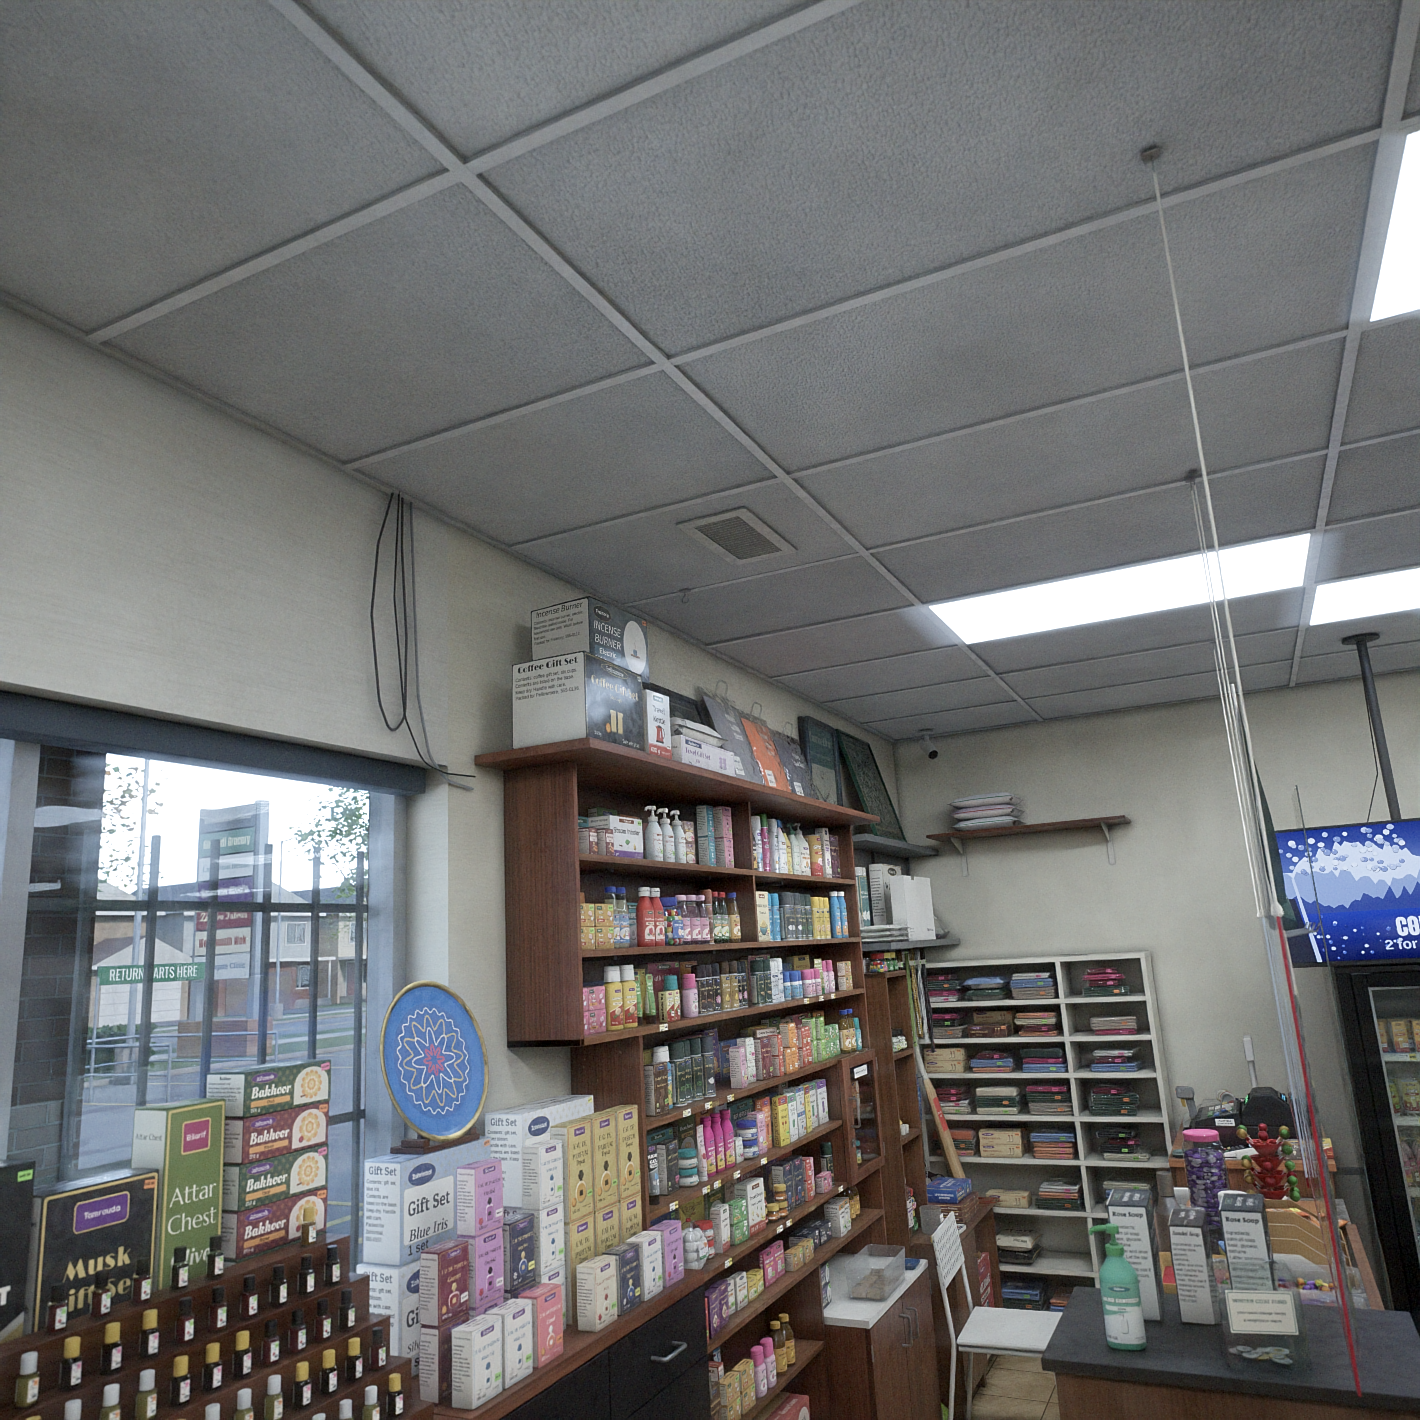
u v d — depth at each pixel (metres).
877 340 2.056
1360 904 4.284
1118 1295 1.774
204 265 1.730
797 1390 3.600
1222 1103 4.667
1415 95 1.520
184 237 1.662
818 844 4.338
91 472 1.885
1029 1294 5.134
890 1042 4.665
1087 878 5.619
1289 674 5.103
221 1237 1.710
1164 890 5.445
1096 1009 5.483
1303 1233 2.711
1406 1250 4.047
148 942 2.095
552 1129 2.376
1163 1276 2.765
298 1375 1.640
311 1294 1.792
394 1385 1.739
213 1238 1.701
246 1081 1.854
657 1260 2.470
